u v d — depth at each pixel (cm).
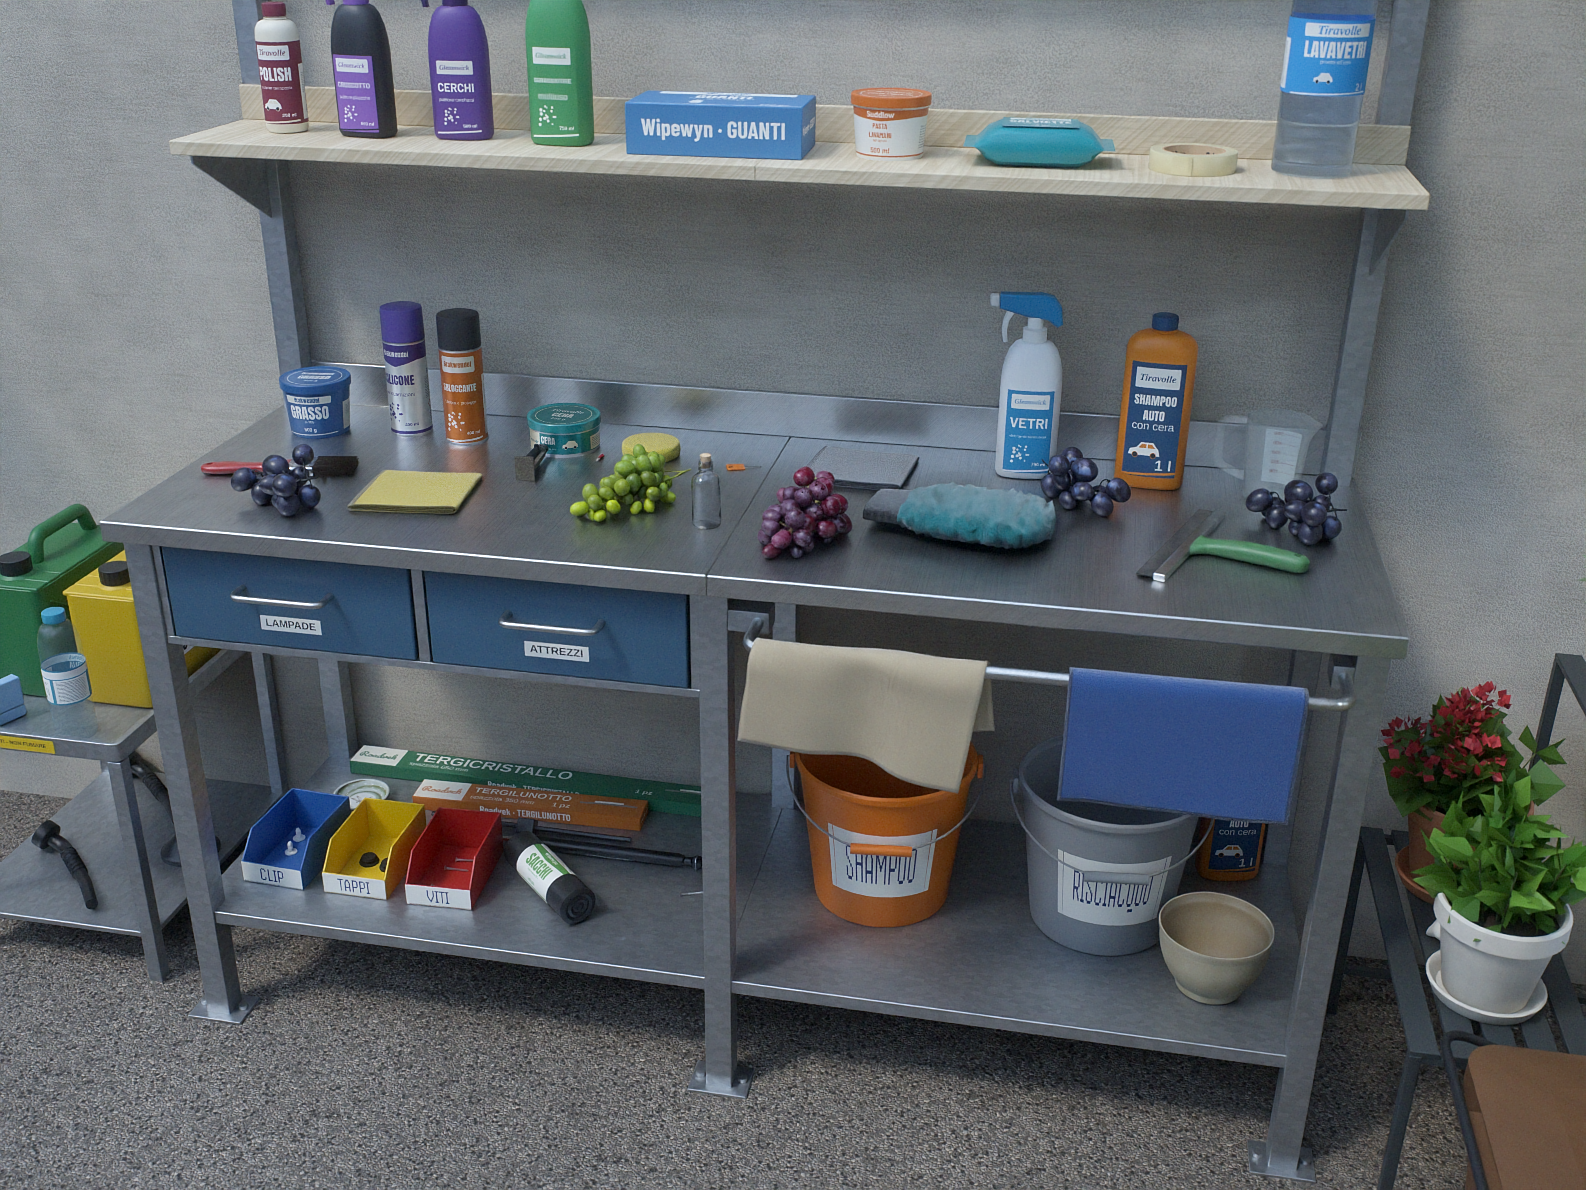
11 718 255.5
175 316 265.3
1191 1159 228.4
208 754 302.1
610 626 211.6
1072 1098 239.4
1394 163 212.7
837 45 226.8
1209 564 206.5
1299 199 197.2
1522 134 214.2
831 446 246.9
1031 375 227.5
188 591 222.7
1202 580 201.9
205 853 242.7
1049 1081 242.7
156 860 277.6
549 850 252.8
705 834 222.1
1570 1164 171.2
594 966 236.4
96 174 257.6
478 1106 236.9
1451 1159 228.8
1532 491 233.3
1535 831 197.6
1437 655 246.4
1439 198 219.5
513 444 246.6
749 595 202.0
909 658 195.4
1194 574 203.5
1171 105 221.4
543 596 211.7
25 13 248.7
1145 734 192.6
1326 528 212.3
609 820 268.2
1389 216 208.3
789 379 248.7
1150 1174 225.7
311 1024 253.3
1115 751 194.1
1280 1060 219.3
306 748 296.9
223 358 266.8
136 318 266.9
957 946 240.4
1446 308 225.2
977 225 233.3
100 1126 232.6
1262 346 232.4
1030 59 222.5
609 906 248.9
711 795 219.2
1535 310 223.0
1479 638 244.0
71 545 270.6
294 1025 253.0
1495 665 245.3
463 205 247.5
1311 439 235.0
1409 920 266.3
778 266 241.7
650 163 211.3
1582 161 214.1
